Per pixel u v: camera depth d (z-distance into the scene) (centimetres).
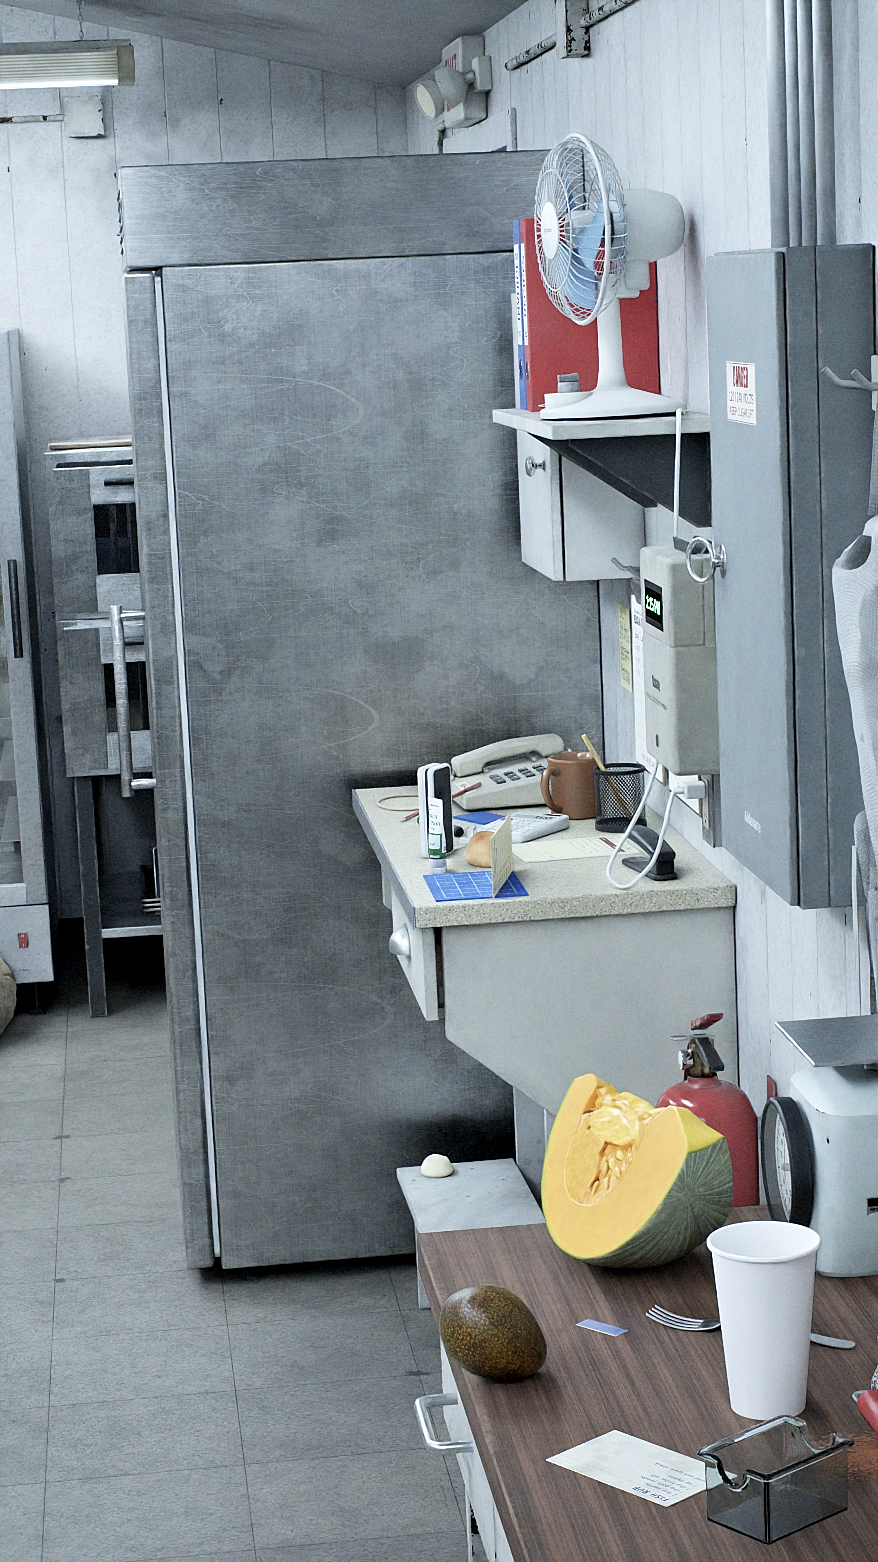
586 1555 201.8
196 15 679.5
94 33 747.3
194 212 483.1
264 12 645.4
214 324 486.6
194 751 498.3
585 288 394.0
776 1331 222.0
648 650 387.3
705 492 402.6
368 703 500.5
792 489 313.2
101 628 693.8
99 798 780.8
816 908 321.5
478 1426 228.0
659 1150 253.4
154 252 483.4
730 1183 254.1
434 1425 448.8
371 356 490.6
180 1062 507.2
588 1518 207.8
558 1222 260.9
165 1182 578.6
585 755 461.5
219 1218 513.2
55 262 755.8
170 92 752.1
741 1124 381.3
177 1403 462.5
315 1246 515.8
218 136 755.4
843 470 313.5
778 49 331.8
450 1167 493.1
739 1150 381.3
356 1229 516.2
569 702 504.8
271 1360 479.3
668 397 404.5
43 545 767.7
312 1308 503.0
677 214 400.4
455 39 626.1
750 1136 382.6
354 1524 414.1
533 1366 233.3
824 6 312.3
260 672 497.4
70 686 695.2
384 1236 517.0
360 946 507.6
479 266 490.3
